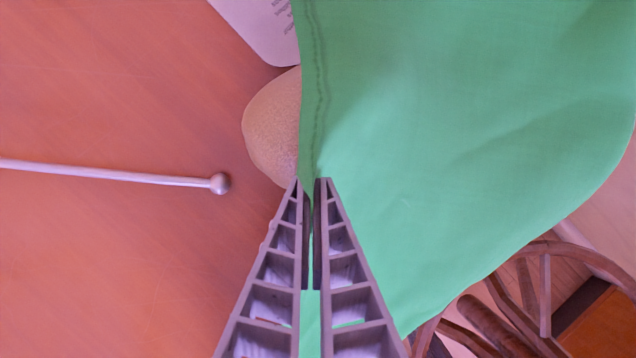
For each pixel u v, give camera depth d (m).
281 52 0.173
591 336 1.006
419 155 0.154
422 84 0.157
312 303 0.147
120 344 0.178
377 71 0.141
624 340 0.940
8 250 0.171
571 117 0.182
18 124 0.168
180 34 0.170
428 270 0.171
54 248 0.173
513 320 0.623
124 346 0.178
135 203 0.174
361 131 0.133
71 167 0.158
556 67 0.181
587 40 0.178
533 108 0.181
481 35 0.177
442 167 0.162
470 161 0.170
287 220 0.121
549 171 0.183
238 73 0.173
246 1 0.171
